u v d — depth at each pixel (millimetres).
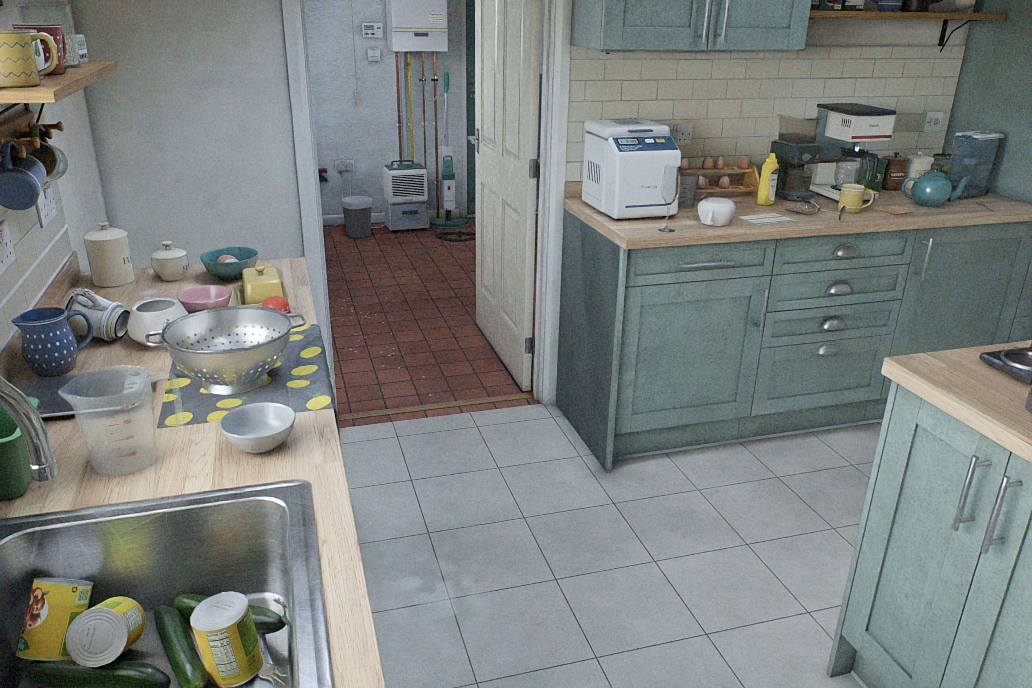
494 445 3178
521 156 3279
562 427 3322
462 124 6234
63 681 1082
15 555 1136
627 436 3068
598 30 2674
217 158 2758
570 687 2060
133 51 2565
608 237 2764
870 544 1900
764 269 2870
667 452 3150
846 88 3328
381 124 6063
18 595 1145
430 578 2440
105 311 1727
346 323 4349
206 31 2601
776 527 2708
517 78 3237
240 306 1657
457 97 6144
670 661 2147
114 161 2672
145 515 1183
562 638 2219
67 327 1603
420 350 4029
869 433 3316
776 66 3201
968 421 1555
